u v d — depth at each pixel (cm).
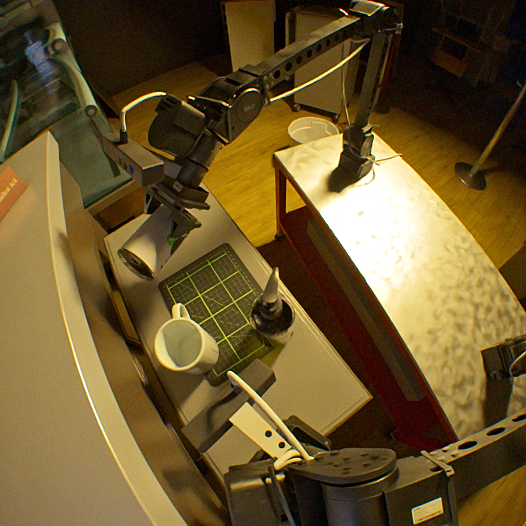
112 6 178.6
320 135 166.4
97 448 17.7
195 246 55.7
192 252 55.0
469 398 51.6
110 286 54.7
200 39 270.2
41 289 25.8
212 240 56.3
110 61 227.6
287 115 210.3
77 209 52.2
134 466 18.8
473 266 69.8
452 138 197.2
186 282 51.3
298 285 135.2
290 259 142.7
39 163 39.0
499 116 228.2
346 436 98.6
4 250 29.2
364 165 82.4
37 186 35.5
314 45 36.6
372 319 93.0
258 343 45.2
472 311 63.0
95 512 14.4
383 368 93.0
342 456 16.9
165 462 27.2
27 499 13.6
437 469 12.1
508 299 63.5
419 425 80.5
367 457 15.1
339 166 90.3
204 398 40.8
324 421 38.4
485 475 10.7
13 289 25.9
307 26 144.0
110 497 15.4
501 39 192.3
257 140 193.6
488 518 65.4
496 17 207.8
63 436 17.9
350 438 98.0
